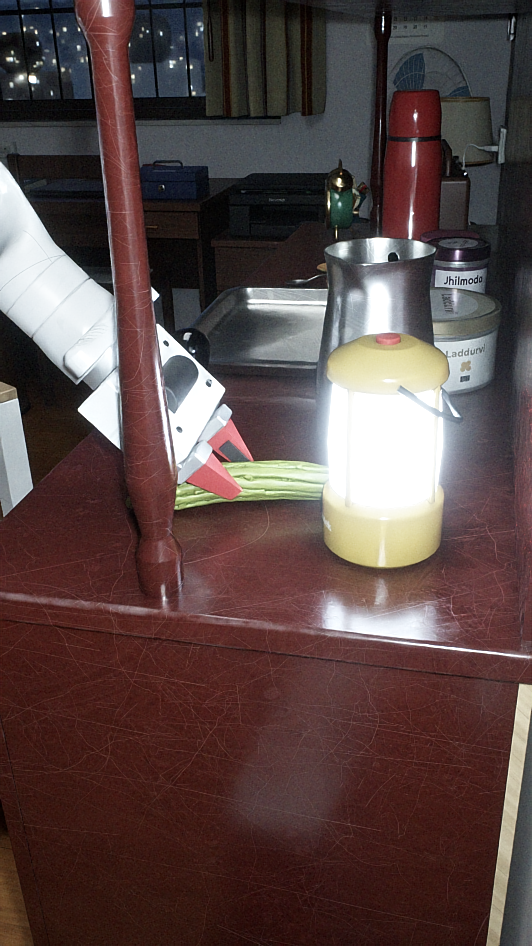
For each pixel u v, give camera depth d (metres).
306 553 0.682
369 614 0.607
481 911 0.688
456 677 0.594
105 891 0.786
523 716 0.595
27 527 0.732
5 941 1.316
